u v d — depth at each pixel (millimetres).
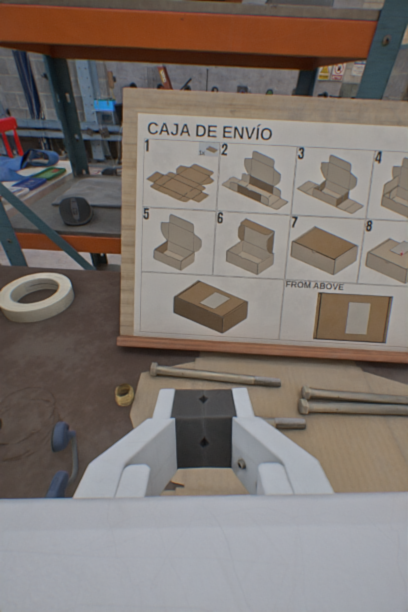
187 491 270
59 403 340
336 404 336
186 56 724
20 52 3713
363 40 386
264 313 398
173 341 392
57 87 777
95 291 520
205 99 360
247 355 408
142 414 330
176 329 403
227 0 388
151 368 364
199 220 381
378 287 389
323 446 308
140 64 4937
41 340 419
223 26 383
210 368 386
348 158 366
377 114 358
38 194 804
